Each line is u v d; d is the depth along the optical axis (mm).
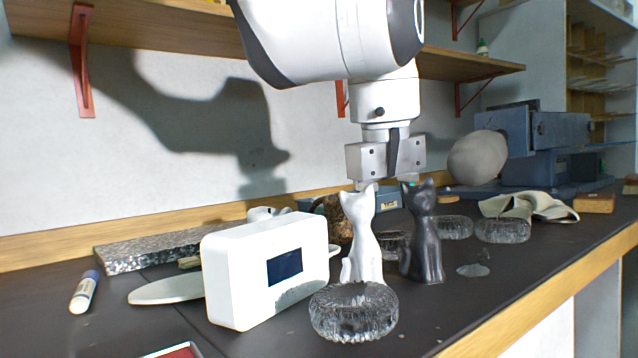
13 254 614
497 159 754
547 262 427
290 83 381
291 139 988
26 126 644
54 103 667
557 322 438
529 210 616
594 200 667
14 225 640
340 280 392
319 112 1043
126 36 672
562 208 632
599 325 700
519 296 346
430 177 395
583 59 1664
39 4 523
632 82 1916
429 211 385
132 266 549
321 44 332
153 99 770
